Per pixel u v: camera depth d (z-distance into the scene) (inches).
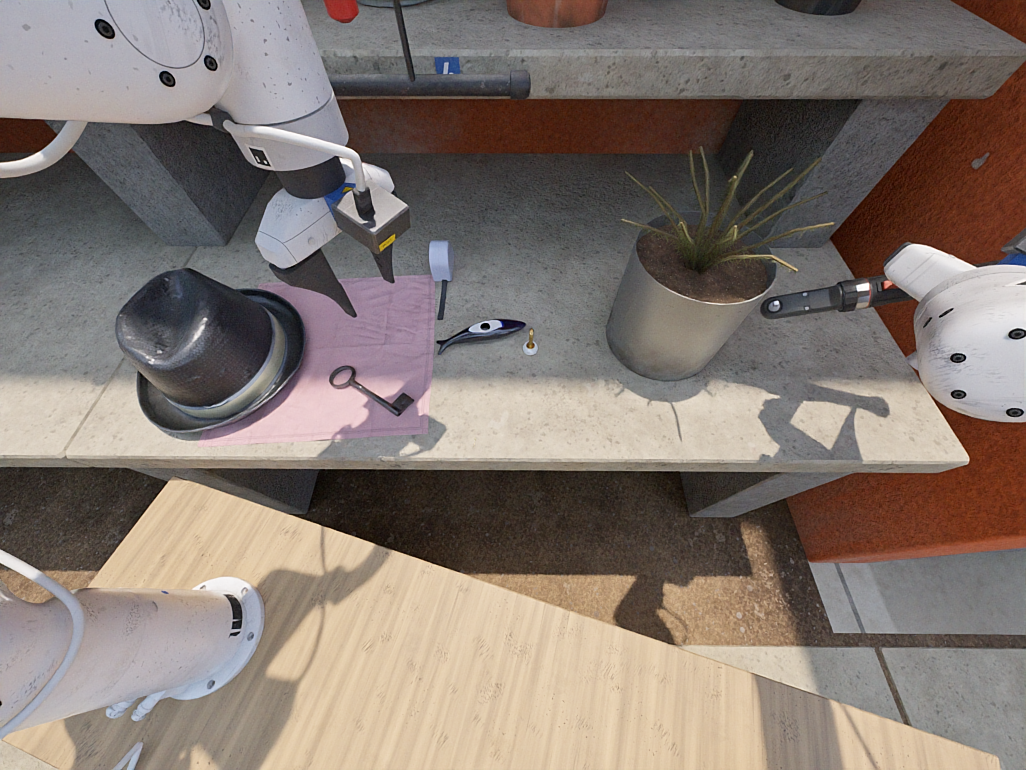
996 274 10.30
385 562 19.46
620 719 16.28
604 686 16.85
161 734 16.07
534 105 31.17
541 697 16.66
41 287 25.94
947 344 8.90
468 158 34.03
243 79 8.28
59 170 33.23
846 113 20.55
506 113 31.70
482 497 39.91
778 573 36.15
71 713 11.47
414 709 16.47
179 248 27.95
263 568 19.33
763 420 20.64
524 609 18.38
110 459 19.96
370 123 32.46
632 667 17.20
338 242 28.24
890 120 20.30
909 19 19.07
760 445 19.90
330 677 17.05
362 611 18.35
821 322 24.17
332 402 21.09
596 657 17.39
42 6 4.49
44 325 24.22
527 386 21.79
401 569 19.29
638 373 22.00
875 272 29.97
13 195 31.37
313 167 10.62
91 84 5.15
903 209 27.83
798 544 37.46
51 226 29.29
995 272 10.42
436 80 17.22
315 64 9.06
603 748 15.81
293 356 22.73
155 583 19.00
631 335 20.27
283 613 18.32
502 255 27.46
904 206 27.76
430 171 32.99
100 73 5.14
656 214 29.84
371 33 18.32
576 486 40.48
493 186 31.83
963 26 18.57
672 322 17.73
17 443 20.07
